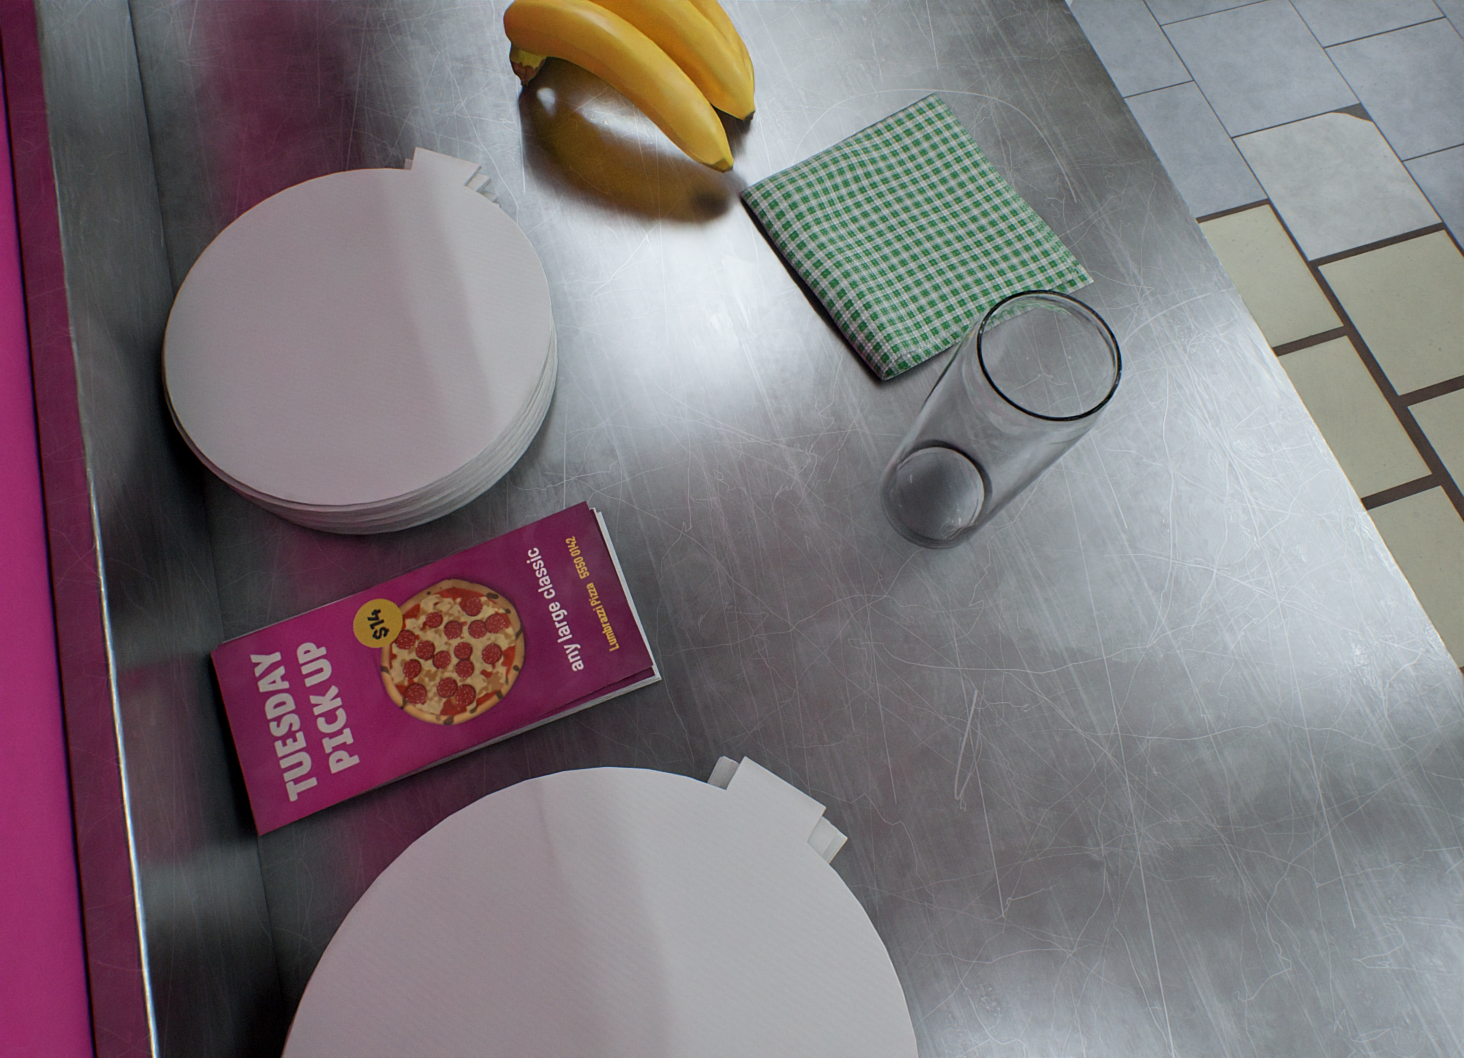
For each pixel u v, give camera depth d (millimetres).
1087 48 610
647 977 356
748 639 467
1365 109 1769
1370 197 1696
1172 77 1775
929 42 606
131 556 392
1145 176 575
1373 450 1519
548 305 479
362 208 495
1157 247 558
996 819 442
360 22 593
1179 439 514
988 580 482
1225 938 428
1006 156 576
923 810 442
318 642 432
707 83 512
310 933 414
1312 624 481
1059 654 470
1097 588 483
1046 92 595
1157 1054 410
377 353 466
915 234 547
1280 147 1727
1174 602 482
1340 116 1759
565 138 568
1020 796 446
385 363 464
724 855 372
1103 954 424
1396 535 1469
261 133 561
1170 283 549
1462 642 1413
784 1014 354
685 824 376
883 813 441
